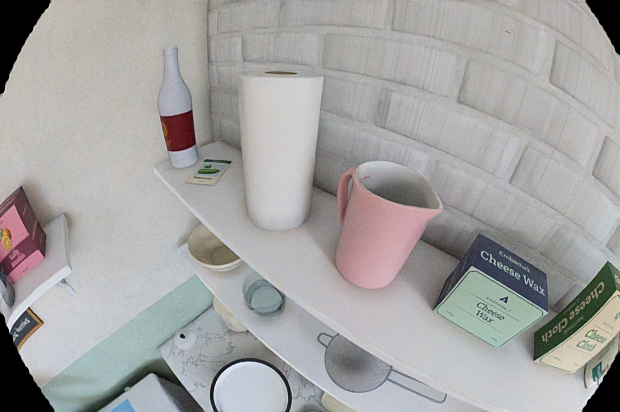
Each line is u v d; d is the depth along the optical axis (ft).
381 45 0.890
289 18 1.072
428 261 1.100
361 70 1.013
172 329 2.682
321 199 1.450
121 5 0.808
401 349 0.726
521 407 0.421
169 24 1.232
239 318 1.684
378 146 1.162
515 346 0.672
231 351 2.734
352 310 0.860
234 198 1.370
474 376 0.601
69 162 1.044
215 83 1.759
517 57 0.557
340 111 1.200
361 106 1.112
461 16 0.614
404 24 0.776
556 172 0.631
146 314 2.196
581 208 0.578
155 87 1.442
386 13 0.797
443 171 1.000
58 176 0.984
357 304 0.884
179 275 2.510
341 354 1.529
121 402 1.582
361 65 0.999
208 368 2.454
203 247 2.111
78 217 1.237
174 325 2.696
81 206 1.242
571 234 0.646
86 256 1.375
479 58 0.671
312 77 0.794
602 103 0.339
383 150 1.155
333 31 0.991
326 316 0.835
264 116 0.820
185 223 2.327
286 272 0.984
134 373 2.162
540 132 0.626
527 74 0.567
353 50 0.981
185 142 1.510
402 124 1.026
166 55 1.131
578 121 0.476
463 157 0.907
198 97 1.830
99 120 1.155
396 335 0.774
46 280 0.646
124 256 1.762
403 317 0.840
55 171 0.948
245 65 1.464
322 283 0.956
